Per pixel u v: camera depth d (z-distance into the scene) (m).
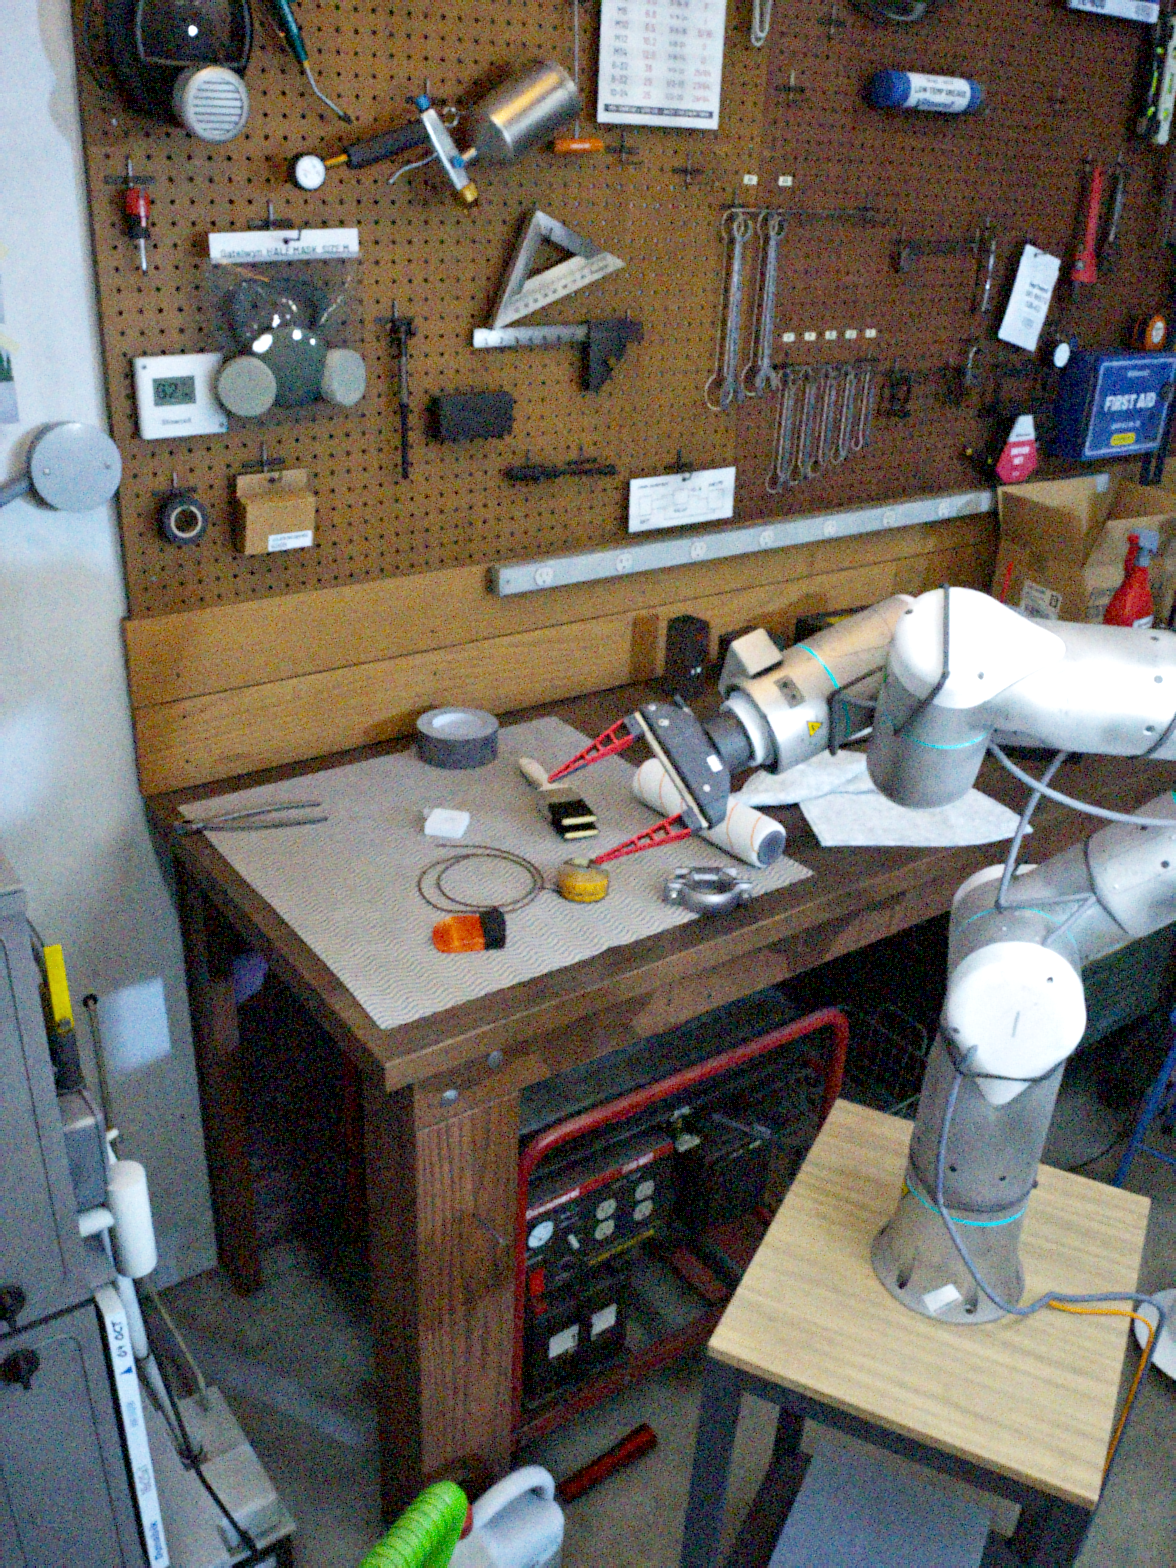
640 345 2.094
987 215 2.440
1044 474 2.838
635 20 1.849
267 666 1.927
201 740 1.909
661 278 2.068
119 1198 1.249
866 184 2.238
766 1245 1.414
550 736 2.140
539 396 2.021
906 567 2.685
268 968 2.142
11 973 1.041
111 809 1.893
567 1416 1.971
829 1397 1.248
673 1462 2.030
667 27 1.883
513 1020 1.463
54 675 1.770
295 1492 1.954
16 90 1.479
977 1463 1.196
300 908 1.641
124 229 1.583
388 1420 1.788
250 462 1.789
